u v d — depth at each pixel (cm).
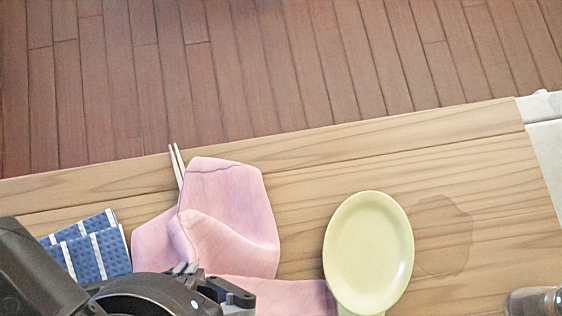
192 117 154.5
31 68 159.7
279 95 156.6
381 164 53.8
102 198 52.8
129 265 49.4
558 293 41.3
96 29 163.9
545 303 42.2
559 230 51.6
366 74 158.7
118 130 153.3
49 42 162.5
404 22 164.3
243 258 47.6
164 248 50.5
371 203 51.2
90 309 21.9
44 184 53.2
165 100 157.8
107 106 155.7
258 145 54.5
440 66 159.5
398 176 53.4
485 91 156.9
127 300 25.6
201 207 51.3
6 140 152.5
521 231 51.6
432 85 157.5
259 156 54.1
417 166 53.7
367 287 49.1
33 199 52.8
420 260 50.7
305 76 158.6
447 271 50.4
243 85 157.7
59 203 52.6
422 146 54.4
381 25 164.0
